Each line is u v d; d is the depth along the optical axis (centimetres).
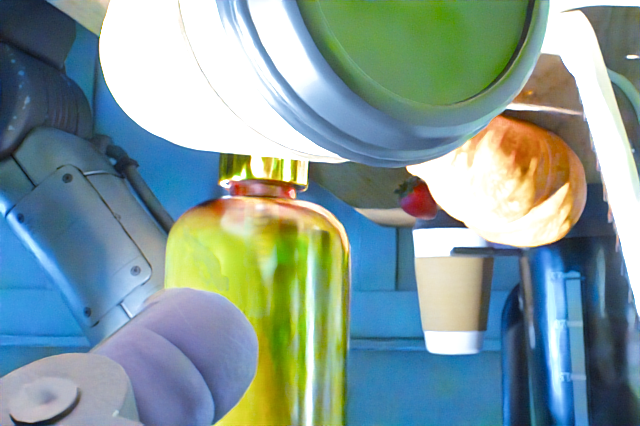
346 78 13.2
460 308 64.4
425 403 162.3
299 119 13.8
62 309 166.5
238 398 7.5
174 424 6.8
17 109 36.1
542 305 56.9
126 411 6.3
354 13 13.5
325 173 51.4
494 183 35.6
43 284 168.7
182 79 15.7
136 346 6.8
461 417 161.6
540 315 57.1
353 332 163.2
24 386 6.4
